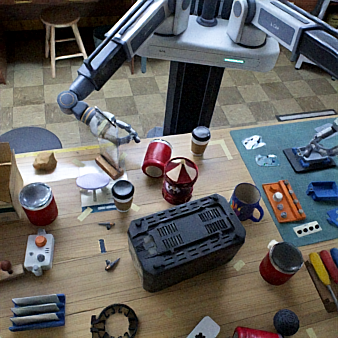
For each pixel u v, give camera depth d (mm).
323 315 898
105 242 968
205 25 1371
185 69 1648
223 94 2863
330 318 895
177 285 911
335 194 1152
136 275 918
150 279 776
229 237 828
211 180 1144
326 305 908
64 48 3051
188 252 793
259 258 984
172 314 864
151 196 1080
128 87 2800
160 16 1205
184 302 886
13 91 2636
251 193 1048
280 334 799
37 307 789
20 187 1018
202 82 1700
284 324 821
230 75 3039
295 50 1069
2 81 2667
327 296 924
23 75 2766
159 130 2159
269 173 1185
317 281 948
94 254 944
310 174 1201
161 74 2952
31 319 786
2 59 2670
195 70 1647
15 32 2998
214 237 836
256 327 864
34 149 1489
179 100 1802
